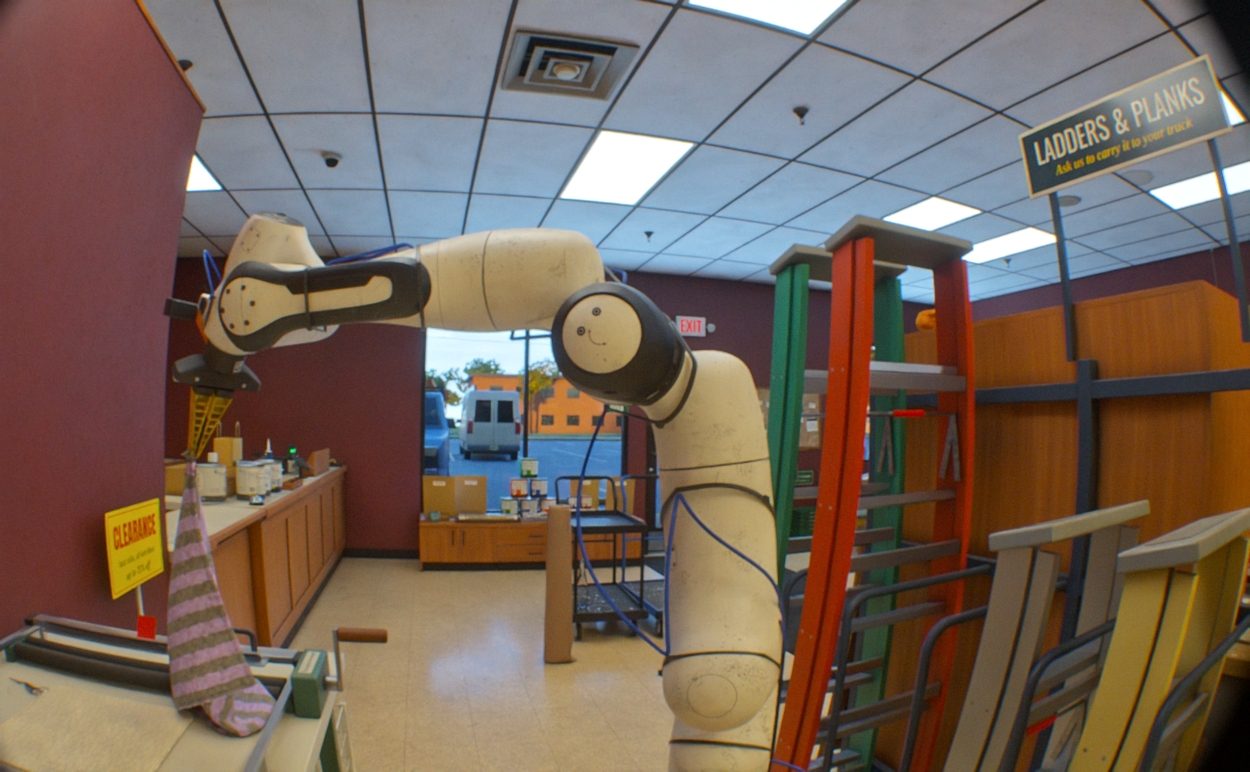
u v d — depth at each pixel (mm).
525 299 632
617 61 2640
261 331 609
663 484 613
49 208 949
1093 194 3357
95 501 1235
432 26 2278
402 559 5994
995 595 873
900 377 1326
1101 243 4333
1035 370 1330
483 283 633
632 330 548
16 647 704
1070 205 3633
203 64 2263
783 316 1617
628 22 2297
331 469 5350
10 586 799
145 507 1452
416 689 2919
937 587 1465
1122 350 1058
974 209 4096
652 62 2618
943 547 1374
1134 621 589
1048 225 4157
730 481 574
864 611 1898
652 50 2513
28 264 897
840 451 1329
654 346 554
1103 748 571
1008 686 802
